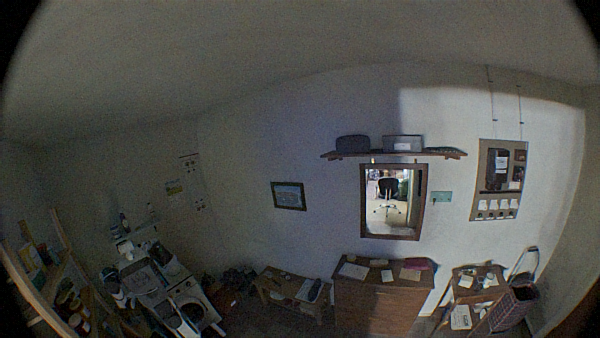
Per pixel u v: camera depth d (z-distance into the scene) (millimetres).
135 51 312
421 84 862
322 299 1387
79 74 184
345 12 427
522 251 618
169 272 1181
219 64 717
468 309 850
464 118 781
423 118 921
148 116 1135
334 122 1196
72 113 323
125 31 198
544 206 477
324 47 725
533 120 461
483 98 668
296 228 1603
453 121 826
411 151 842
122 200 1101
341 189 1305
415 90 893
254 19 424
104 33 144
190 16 299
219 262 2237
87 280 353
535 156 504
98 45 161
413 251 1152
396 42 625
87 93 308
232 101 1566
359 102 1082
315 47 720
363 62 938
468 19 276
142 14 184
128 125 1103
